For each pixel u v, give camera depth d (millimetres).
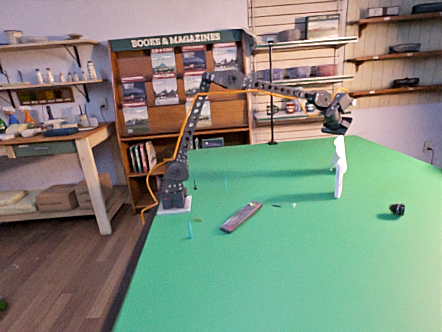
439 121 2653
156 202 1037
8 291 1708
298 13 2288
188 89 2318
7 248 2175
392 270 643
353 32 2347
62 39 2304
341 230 815
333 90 2497
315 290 604
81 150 2004
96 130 2130
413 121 2645
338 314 541
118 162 2640
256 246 774
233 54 2316
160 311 581
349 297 578
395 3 2282
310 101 1082
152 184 2770
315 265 680
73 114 2519
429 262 659
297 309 560
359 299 571
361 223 841
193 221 935
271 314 553
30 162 2663
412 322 514
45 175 2714
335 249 733
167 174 961
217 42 2258
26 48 2217
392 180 1124
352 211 914
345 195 1029
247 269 686
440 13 2175
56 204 2254
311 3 2266
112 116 2537
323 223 859
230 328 530
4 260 2024
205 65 2335
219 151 1750
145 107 2279
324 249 737
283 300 584
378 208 919
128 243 2109
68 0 2209
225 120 2334
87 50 2339
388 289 591
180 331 532
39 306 1569
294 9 2271
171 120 2321
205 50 2359
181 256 756
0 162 2653
